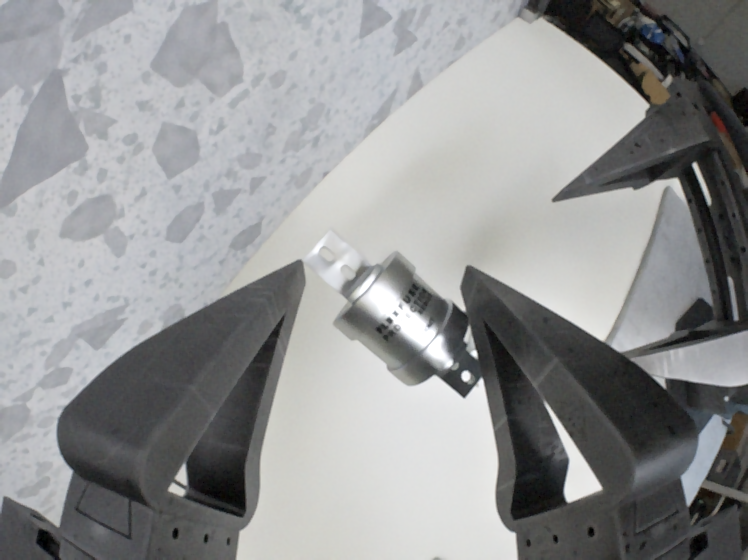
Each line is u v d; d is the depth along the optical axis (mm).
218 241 250
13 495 113
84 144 91
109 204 127
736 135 57
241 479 61
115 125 100
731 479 823
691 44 1274
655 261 307
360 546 279
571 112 352
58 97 64
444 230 326
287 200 304
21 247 85
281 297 79
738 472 757
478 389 303
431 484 289
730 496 574
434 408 301
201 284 270
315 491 289
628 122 354
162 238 185
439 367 81
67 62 57
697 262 308
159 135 128
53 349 136
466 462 292
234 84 145
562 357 50
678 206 320
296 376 306
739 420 957
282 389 304
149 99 107
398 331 81
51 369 140
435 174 335
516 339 65
